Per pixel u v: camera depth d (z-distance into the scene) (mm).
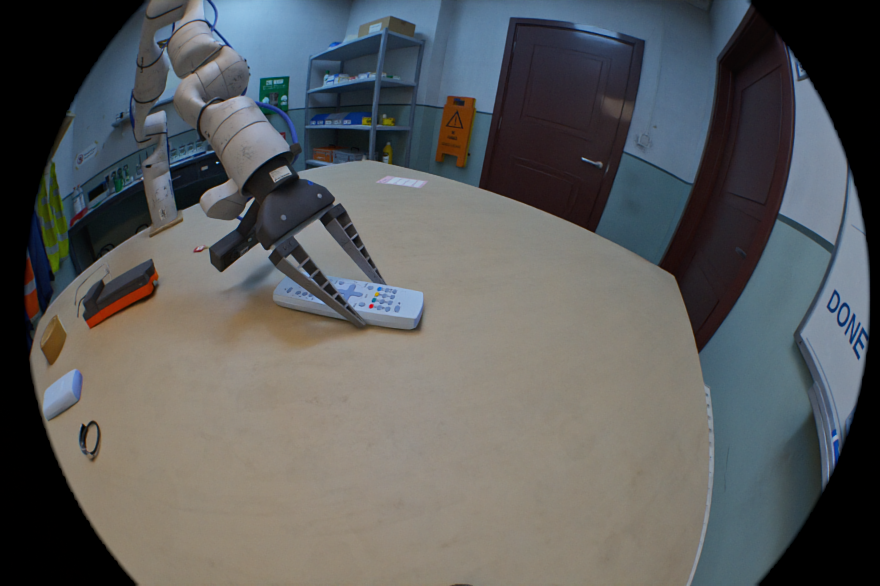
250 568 72
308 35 1522
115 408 96
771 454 103
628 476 170
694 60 602
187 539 60
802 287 138
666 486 153
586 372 274
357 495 149
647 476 167
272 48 1350
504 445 199
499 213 665
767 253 276
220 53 123
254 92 1546
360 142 2461
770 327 228
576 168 1581
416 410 217
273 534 104
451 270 405
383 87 1902
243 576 63
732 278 535
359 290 301
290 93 1867
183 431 133
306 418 189
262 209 202
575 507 152
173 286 269
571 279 443
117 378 122
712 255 741
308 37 1541
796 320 147
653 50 768
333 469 161
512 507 155
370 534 127
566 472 179
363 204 592
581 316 360
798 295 149
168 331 208
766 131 253
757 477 107
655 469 171
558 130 1517
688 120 899
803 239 134
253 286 307
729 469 185
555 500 159
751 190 433
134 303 215
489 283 391
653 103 999
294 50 1547
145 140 242
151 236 374
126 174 753
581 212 1708
